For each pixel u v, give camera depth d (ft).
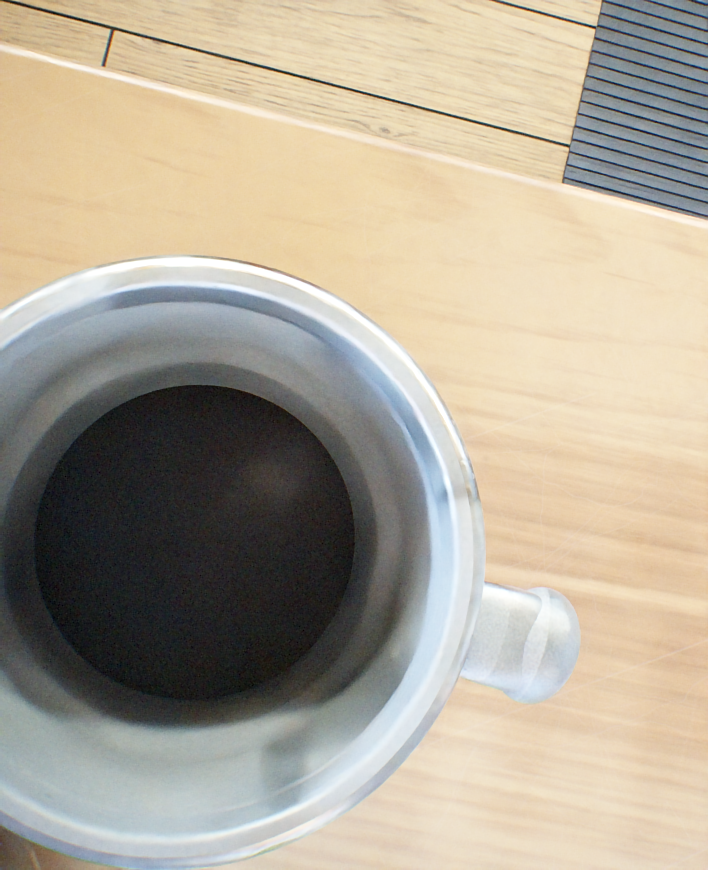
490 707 1.128
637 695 1.151
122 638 1.063
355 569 0.889
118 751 0.785
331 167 1.152
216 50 3.795
